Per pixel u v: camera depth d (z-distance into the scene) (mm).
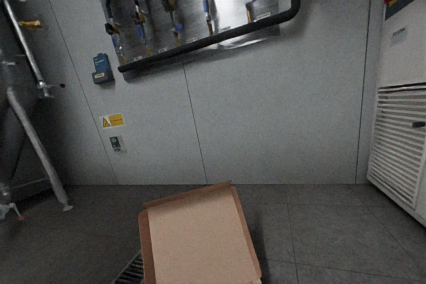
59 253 904
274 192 1141
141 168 1621
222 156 1313
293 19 911
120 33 1230
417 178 645
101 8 1220
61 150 1910
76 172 1960
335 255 640
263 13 936
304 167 1150
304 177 1172
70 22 1335
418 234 667
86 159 1828
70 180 2050
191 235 599
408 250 612
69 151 1872
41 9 1378
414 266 558
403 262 576
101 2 1197
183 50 1050
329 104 988
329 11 858
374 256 612
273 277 598
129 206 1287
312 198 1007
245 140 1214
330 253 651
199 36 1074
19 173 1834
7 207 1123
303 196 1042
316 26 892
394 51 723
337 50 898
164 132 1405
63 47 1435
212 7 1001
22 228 1229
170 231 596
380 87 852
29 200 1779
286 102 1053
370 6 807
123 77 1343
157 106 1344
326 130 1037
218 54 1082
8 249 1012
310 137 1077
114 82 1394
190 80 1193
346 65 907
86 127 1667
